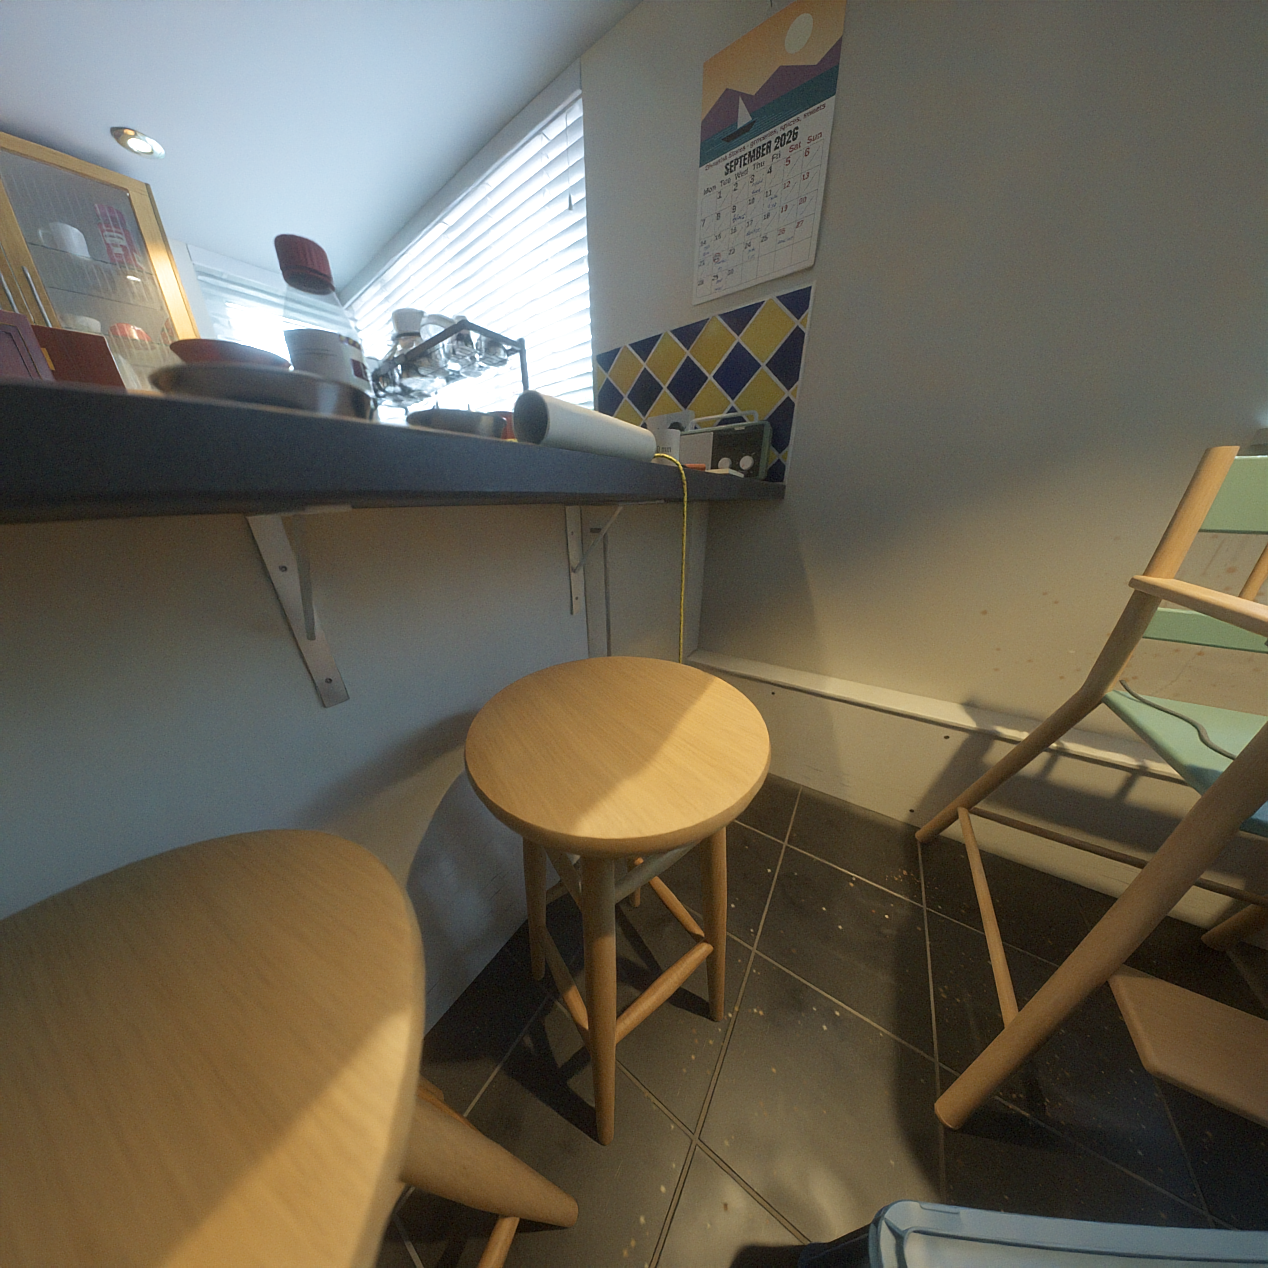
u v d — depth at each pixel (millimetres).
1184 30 429
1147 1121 456
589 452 332
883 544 873
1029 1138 457
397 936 179
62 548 218
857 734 969
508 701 403
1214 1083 286
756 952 702
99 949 171
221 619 290
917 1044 561
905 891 798
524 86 926
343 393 190
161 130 941
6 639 207
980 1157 447
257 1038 142
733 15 685
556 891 579
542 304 1236
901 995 623
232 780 317
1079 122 513
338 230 1396
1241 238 468
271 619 317
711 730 344
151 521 247
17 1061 130
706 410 995
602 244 1001
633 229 942
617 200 938
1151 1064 306
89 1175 105
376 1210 106
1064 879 797
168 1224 98
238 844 230
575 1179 451
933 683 911
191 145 997
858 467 849
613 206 949
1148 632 500
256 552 299
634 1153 471
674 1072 547
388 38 796
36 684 220
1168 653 657
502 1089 533
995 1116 480
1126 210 519
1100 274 557
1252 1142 421
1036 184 561
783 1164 456
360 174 1158
